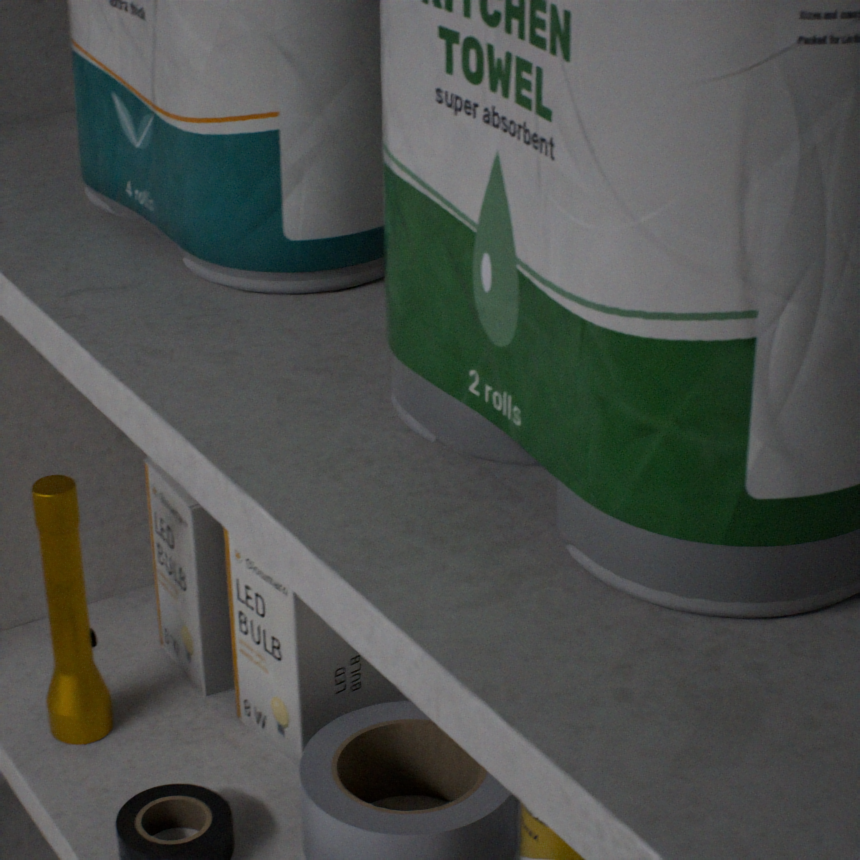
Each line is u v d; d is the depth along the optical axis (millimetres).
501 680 522
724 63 475
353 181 765
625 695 514
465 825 893
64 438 1119
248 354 728
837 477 529
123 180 847
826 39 469
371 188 772
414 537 596
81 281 801
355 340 740
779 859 448
